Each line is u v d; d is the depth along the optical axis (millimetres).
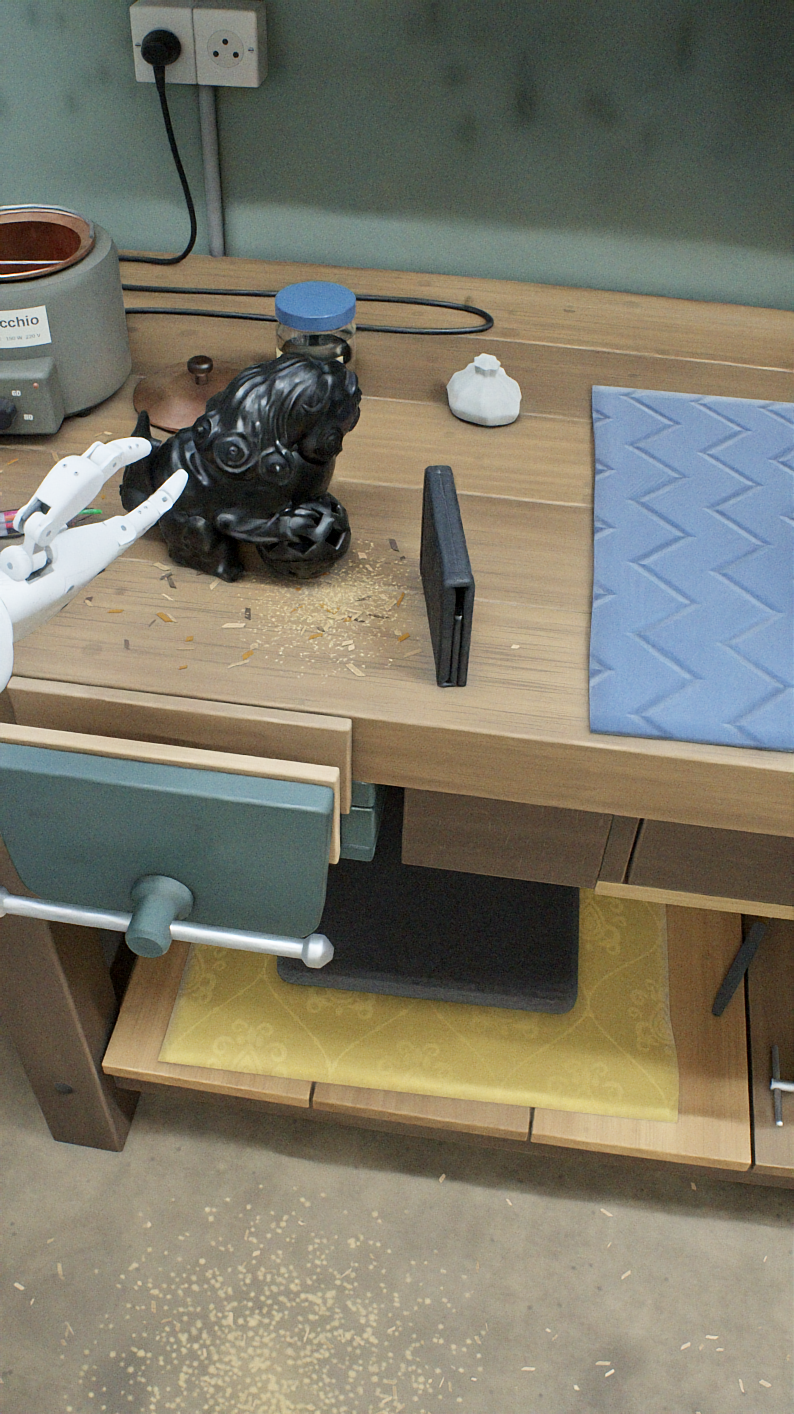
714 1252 1375
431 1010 1318
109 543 651
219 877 792
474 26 1059
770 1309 1328
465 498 946
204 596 856
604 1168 1447
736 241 1163
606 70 1068
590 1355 1292
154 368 1080
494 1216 1404
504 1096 1271
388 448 993
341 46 1089
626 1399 1259
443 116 1122
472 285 1209
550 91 1090
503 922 1350
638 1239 1386
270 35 1091
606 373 1090
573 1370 1281
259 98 1135
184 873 795
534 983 1296
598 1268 1361
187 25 1058
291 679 798
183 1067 1292
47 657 809
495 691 794
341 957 1314
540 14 1042
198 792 736
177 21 1057
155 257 1244
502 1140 1321
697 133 1095
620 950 1381
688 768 763
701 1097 1277
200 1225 1388
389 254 1231
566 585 873
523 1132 1249
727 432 1014
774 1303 1333
